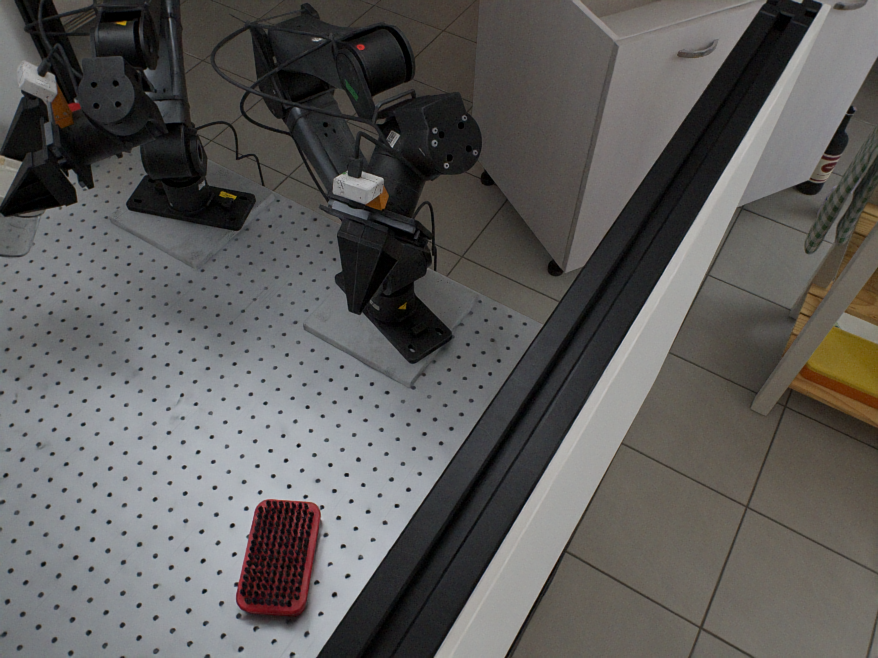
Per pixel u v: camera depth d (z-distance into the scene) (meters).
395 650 0.304
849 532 1.820
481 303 1.107
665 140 1.859
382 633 0.316
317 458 0.956
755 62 0.558
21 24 1.212
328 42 0.746
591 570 1.753
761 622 1.692
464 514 0.347
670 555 1.778
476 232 2.378
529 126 2.005
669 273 0.424
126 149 0.901
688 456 1.931
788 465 1.922
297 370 1.033
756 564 1.770
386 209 0.760
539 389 0.388
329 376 1.028
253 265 1.142
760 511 1.848
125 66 0.823
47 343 1.051
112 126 0.833
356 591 0.859
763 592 1.731
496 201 2.461
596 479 0.805
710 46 1.670
